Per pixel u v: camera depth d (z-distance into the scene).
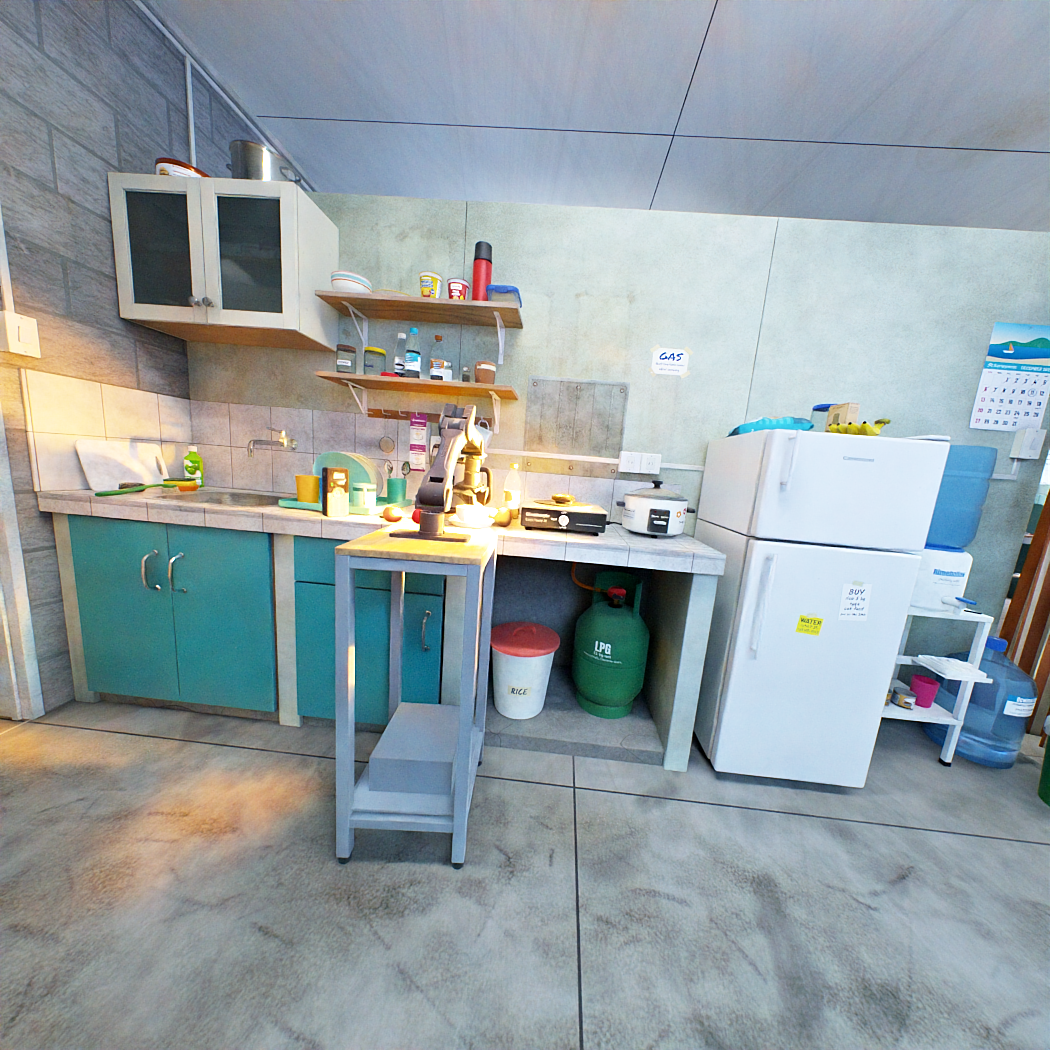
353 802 0.939
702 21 1.384
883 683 1.205
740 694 1.238
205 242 1.388
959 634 1.724
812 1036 0.711
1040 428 1.572
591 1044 0.678
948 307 1.522
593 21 1.412
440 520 0.968
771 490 1.132
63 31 1.238
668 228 1.535
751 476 1.222
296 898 0.860
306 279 1.443
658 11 1.366
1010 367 1.542
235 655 1.334
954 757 1.523
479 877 0.935
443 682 1.325
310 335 1.493
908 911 0.940
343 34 1.528
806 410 1.613
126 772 1.142
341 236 1.609
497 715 1.453
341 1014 0.688
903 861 1.069
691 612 1.235
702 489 1.641
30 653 1.293
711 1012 0.732
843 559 1.152
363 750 1.304
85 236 1.339
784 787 1.297
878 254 1.507
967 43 1.383
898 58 1.448
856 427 1.205
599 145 1.945
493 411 1.687
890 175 1.978
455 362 1.663
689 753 1.421
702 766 1.361
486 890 0.908
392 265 1.616
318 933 0.801
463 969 0.763
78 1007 0.670
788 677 1.220
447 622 1.289
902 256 1.504
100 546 1.298
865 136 1.774
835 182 2.052
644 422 1.658
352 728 0.899
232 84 1.781
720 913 0.901
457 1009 0.707
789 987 0.778
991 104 1.586
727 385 1.615
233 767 1.191
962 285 1.508
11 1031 0.638
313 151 2.142
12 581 1.235
